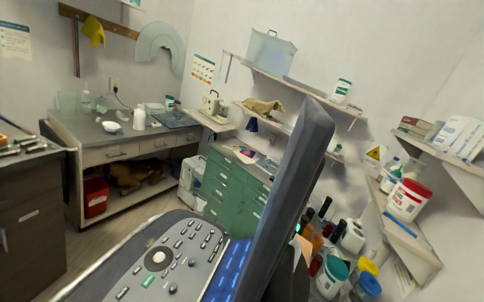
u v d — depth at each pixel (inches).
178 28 83.79
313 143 5.65
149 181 86.90
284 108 73.23
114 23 62.96
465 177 23.49
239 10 75.42
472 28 46.90
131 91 77.18
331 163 67.97
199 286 24.00
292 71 69.36
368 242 50.88
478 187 23.11
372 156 61.42
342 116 63.78
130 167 78.94
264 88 75.87
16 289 42.41
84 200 60.42
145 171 85.54
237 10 75.84
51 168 40.40
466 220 25.78
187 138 87.37
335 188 68.90
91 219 64.32
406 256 27.91
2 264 38.12
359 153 63.15
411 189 31.54
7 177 34.25
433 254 27.30
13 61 49.23
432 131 32.87
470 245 23.69
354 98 61.17
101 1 58.74
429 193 30.59
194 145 99.25
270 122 66.10
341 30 59.79
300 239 42.59
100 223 68.43
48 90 56.70
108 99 71.08
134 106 80.82
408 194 31.86
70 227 63.81
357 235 48.38
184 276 24.64
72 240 60.81
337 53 61.37
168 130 75.81
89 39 59.81
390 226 29.69
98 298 20.63
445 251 26.69
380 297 35.67
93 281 21.89
